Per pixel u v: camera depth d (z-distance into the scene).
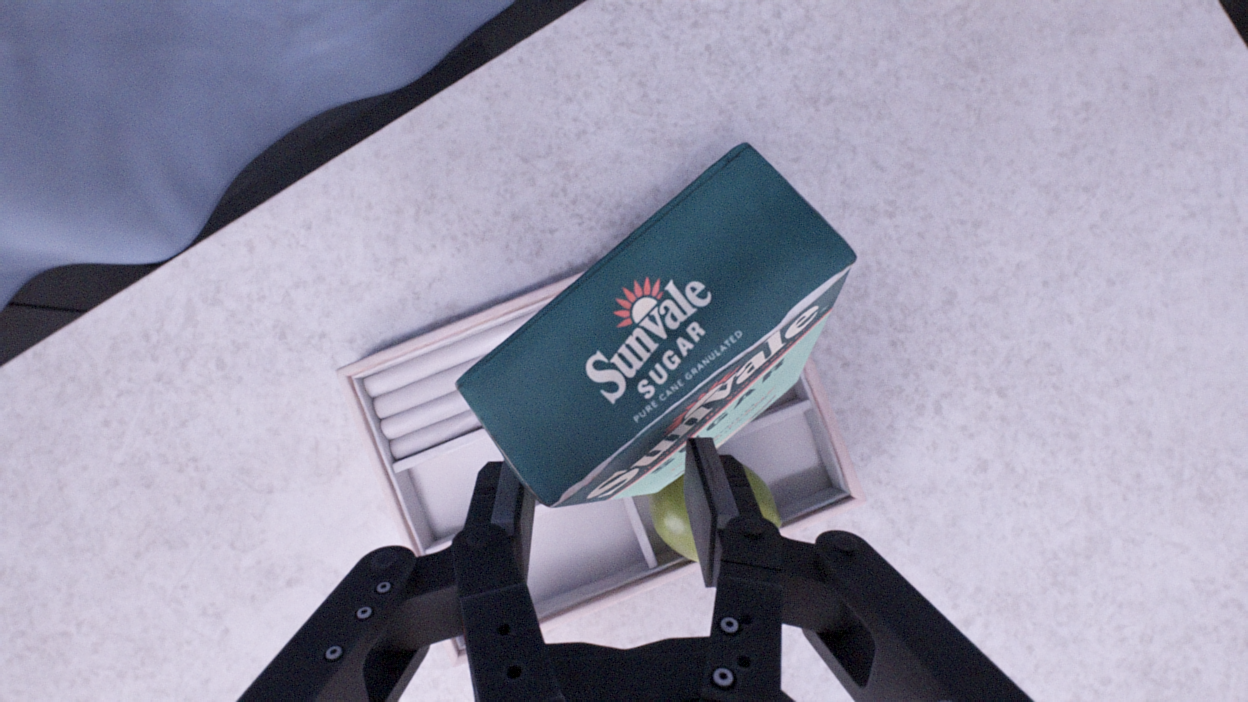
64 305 0.680
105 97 0.283
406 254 0.392
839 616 0.135
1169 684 0.401
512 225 0.393
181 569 0.389
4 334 0.665
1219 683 0.402
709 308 0.141
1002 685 0.105
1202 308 0.401
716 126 0.395
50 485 0.388
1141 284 0.400
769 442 0.386
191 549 0.390
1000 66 0.398
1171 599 0.401
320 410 0.391
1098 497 0.400
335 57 0.343
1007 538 0.399
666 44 0.395
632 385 0.141
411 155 0.392
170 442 0.389
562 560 0.385
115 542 0.389
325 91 0.372
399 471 0.372
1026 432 0.399
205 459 0.390
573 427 0.142
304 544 0.391
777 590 0.117
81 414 0.388
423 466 0.383
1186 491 0.401
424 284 0.392
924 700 0.109
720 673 0.100
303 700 0.102
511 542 0.143
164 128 0.321
